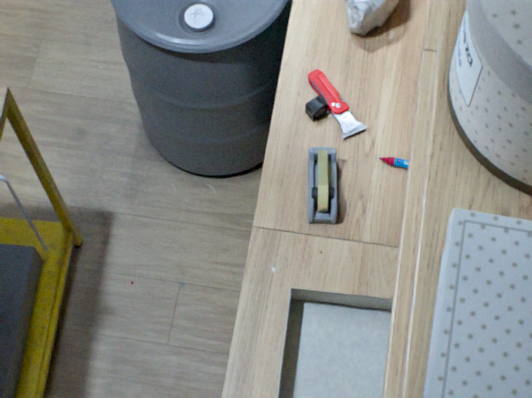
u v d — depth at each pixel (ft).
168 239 9.934
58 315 9.243
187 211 10.053
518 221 2.858
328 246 6.710
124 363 9.431
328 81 7.148
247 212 10.039
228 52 8.182
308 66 7.280
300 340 6.443
